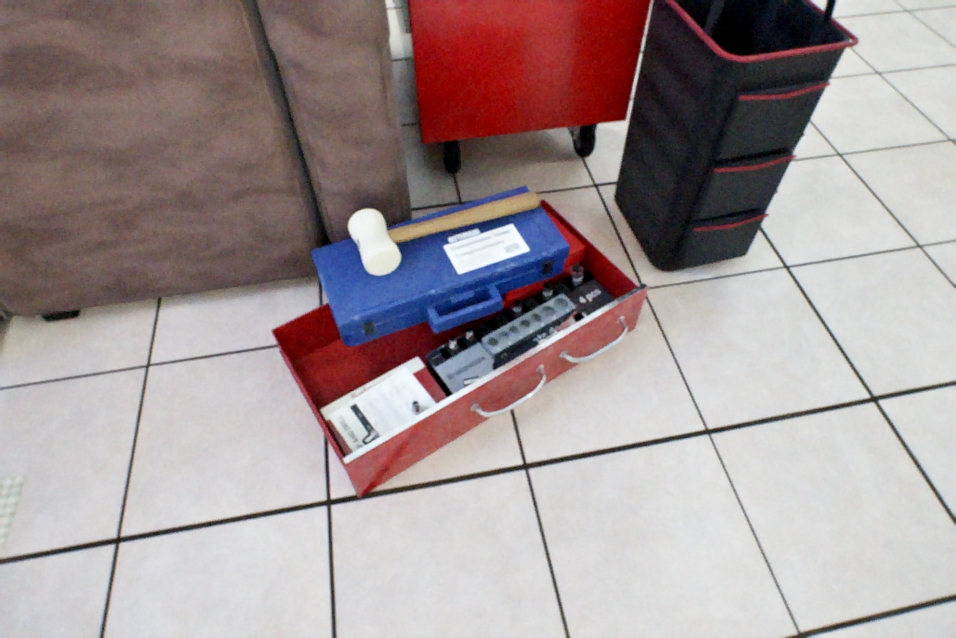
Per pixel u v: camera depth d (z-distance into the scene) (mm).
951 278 1200
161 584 843
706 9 1049
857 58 1716
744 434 989
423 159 1424
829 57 871
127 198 918
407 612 823
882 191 1362
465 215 1002
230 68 791
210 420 1002
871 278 1200
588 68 1184
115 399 1025
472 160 1422
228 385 1044
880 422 1002
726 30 1093
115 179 889
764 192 1053
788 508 913
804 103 916
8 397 1027
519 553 872
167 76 781
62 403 1020
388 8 1889
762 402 1026
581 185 1368
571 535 888
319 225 1103
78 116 801
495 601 832
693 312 1146
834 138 1483
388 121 920
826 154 1443
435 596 836
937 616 819
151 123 827
